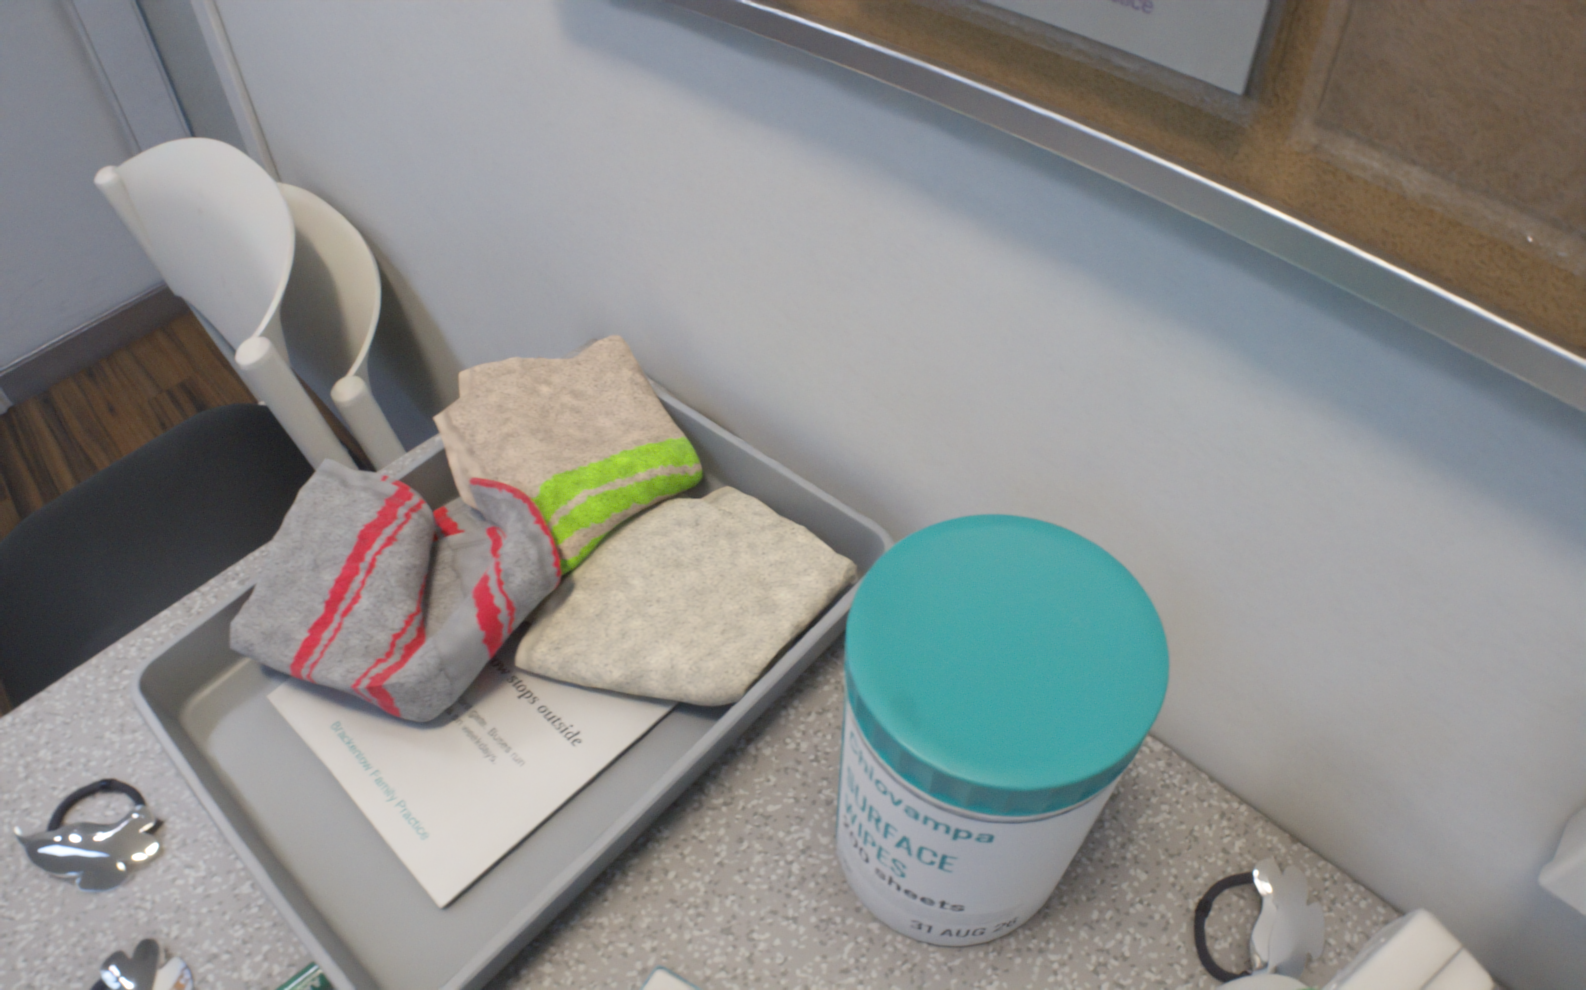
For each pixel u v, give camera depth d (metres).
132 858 0.418
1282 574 0.359
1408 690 0.339
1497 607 0.294
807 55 0.394
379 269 0.994
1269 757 0.416
